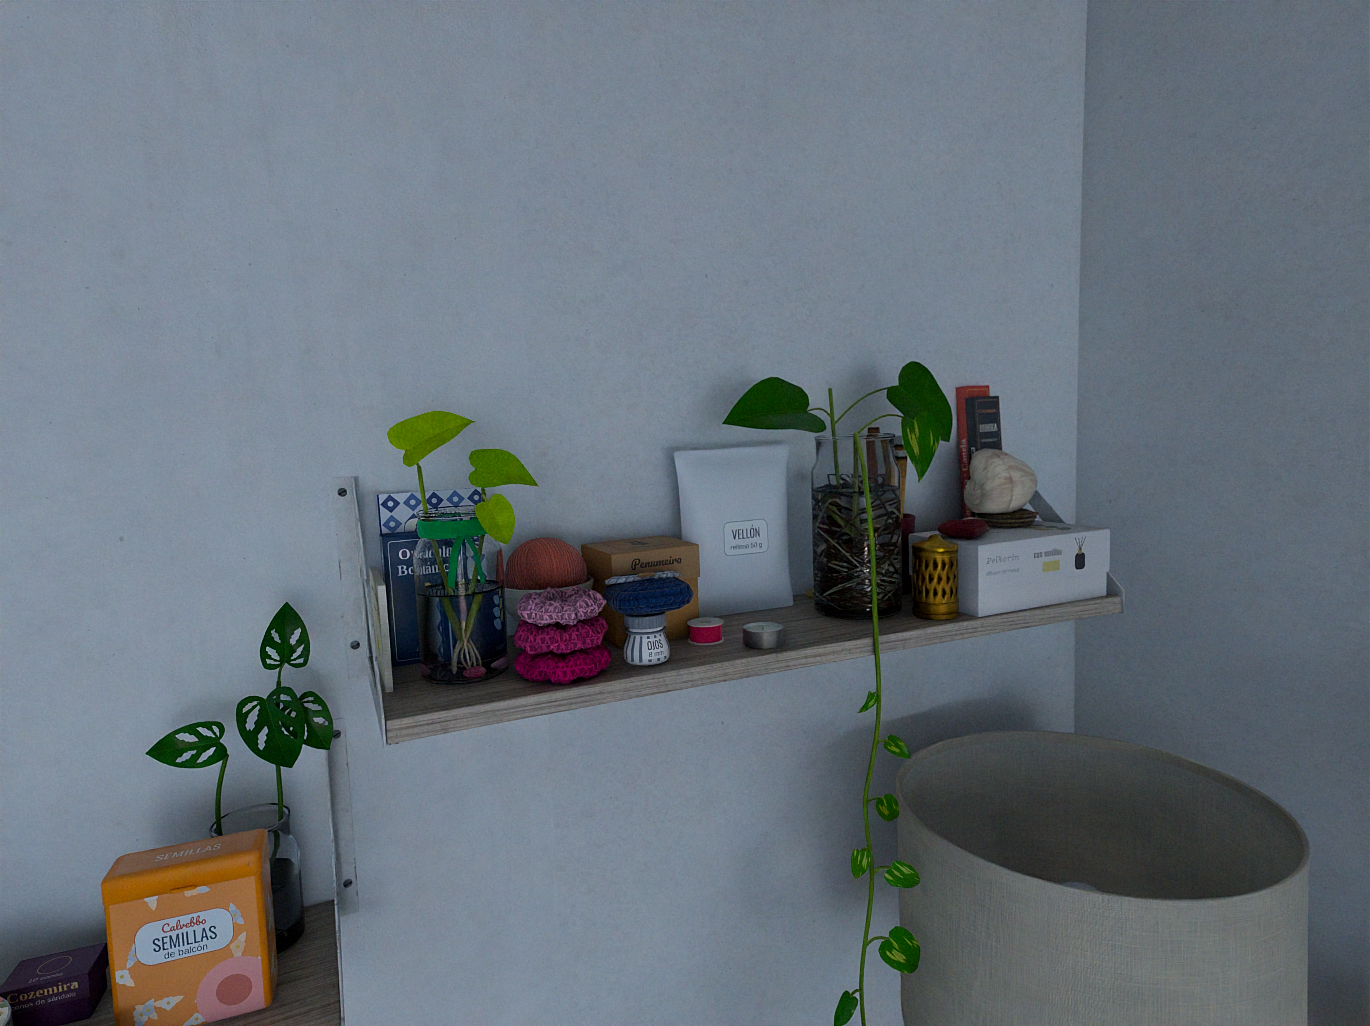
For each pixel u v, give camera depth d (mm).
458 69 785
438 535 678
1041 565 872
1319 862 913
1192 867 900
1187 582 1016
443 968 851
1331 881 904
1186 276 988
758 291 930
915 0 979
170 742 669
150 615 723
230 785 759
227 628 747
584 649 702
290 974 695
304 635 708
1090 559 901
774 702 984
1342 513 862
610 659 702
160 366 711
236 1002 649
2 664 686
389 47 761
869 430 956
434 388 800
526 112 813
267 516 752
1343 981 905
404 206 776
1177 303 1000
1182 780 900
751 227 920
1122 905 651
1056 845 988
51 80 668
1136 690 1091
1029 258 1082
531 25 808
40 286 675
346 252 760
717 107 892
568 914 901
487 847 859
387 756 811
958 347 1048
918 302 1018
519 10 803
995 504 942
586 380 859
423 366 794
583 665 677
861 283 983
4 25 655
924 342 1027
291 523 760
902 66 980
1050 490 1131
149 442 712
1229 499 962
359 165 758
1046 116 1072
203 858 638
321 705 719
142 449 710
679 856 950
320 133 744
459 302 802
